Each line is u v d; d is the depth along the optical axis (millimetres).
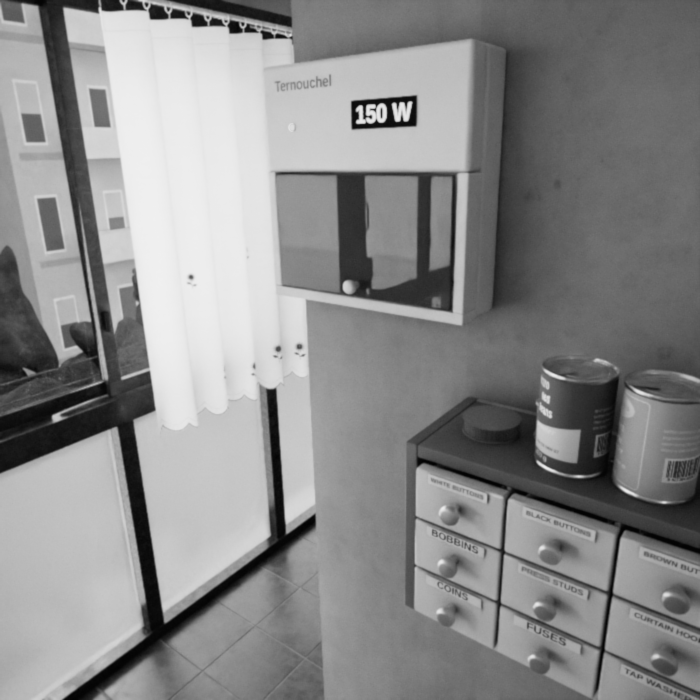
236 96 1966
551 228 674
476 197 651
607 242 642
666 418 522
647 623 537
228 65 1832
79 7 1604
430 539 672
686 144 574
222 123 1881
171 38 1704
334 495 1020
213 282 1934
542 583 596
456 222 650
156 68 1724
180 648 2152
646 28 569
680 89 566
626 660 566
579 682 601
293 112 745
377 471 943
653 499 549
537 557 591
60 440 1755
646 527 535
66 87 1613
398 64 641
